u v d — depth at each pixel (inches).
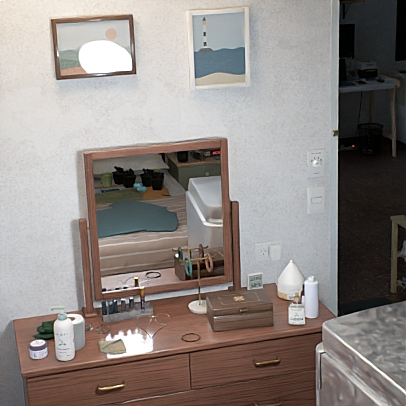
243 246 148.94
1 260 139.06
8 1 129.18
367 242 261.71
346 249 256.77
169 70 137.77
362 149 357.82
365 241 262.59
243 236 148.45
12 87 132.49
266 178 146.71
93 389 128.30
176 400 132.21
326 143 147.77
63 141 136.53
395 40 368.53
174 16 135.76
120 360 127.43
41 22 131.08
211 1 136.59
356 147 368.21
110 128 137.84
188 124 140.85
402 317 120.23
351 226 276.00
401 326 117.60
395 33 367.71
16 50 131.24
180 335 133.20
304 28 141.50
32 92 133.41
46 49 132.27
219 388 133.52
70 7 131.55
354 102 371.28
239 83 140.04
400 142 377.41
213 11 135.91
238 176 145.36
